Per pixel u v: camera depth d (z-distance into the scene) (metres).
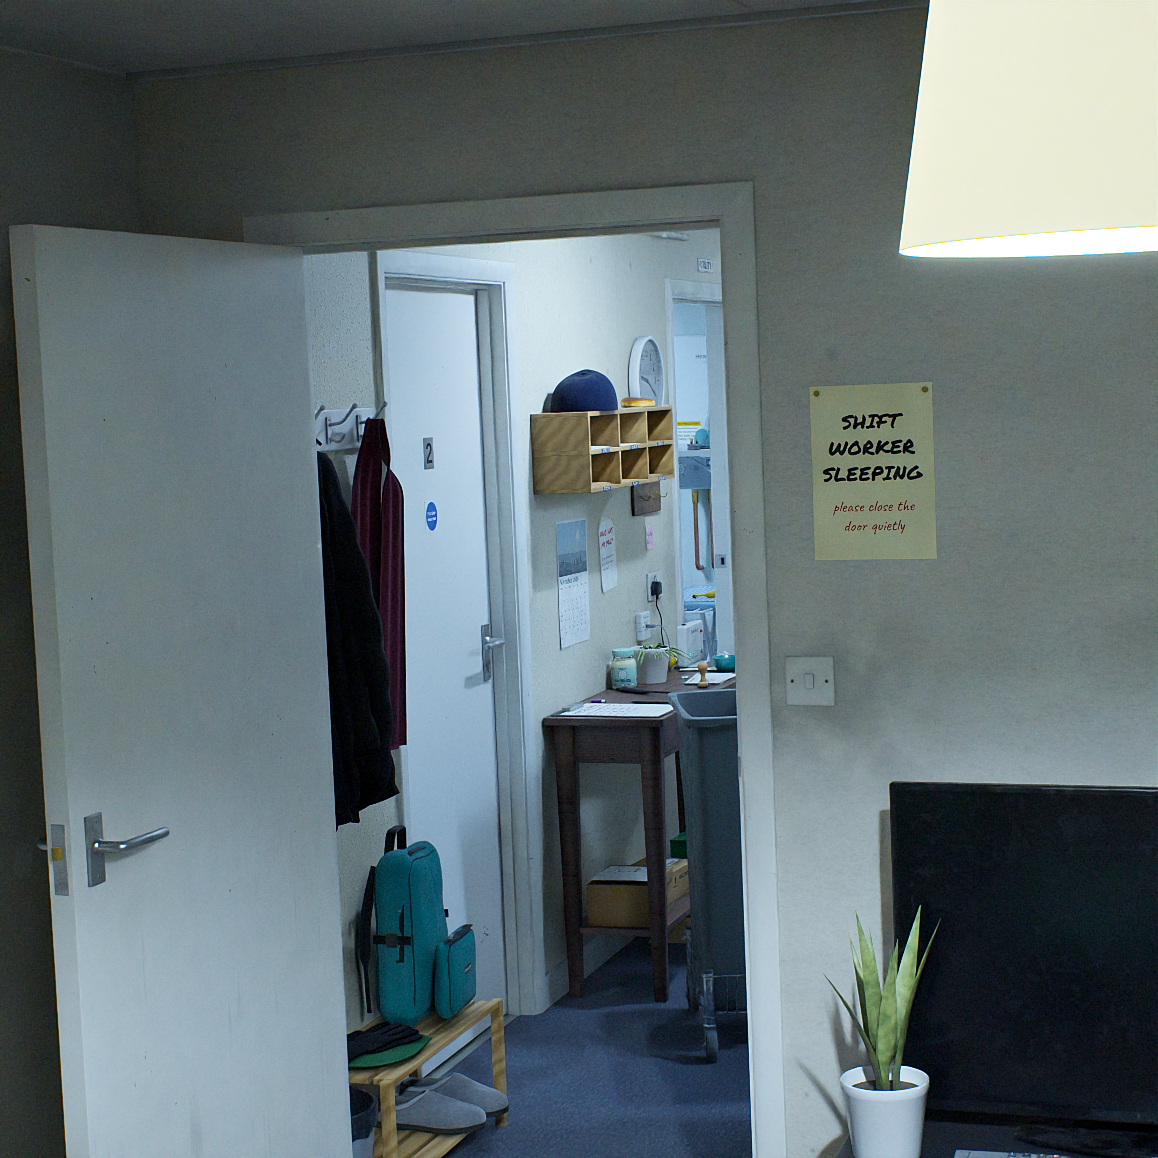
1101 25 1.540
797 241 3.803
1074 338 3.668
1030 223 1.555
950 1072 3.639
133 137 4.188
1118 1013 3.540
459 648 5.850
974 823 3.587
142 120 4.190
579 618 6.525
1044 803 3.547
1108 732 3.709
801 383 3.824
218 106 4.135
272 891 3.977
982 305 3.711
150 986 3.604
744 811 3.923
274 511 3.993
